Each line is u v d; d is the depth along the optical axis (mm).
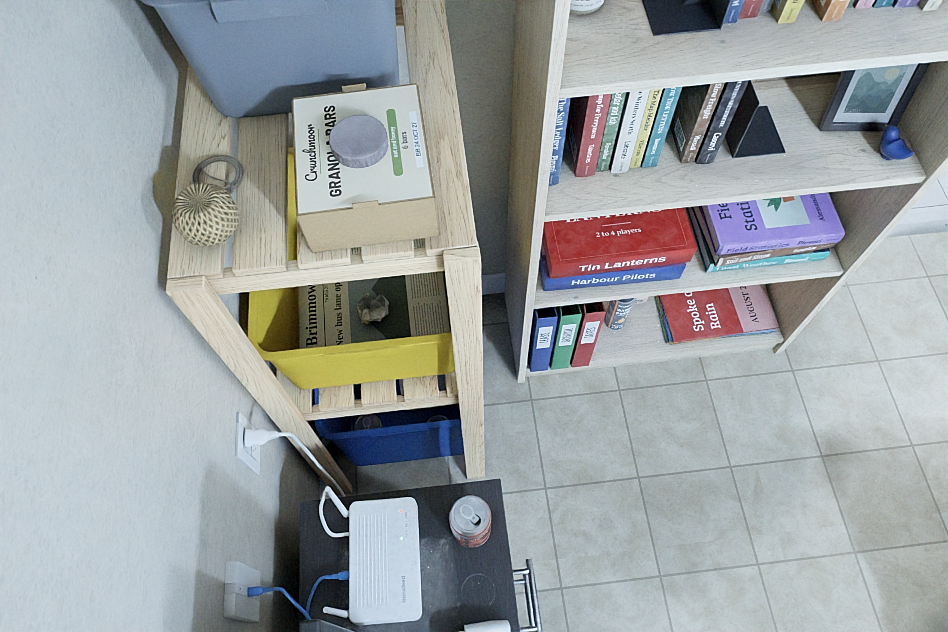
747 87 1160
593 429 1794
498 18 1171
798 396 1823
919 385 1831
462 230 855
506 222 1698
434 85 962
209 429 972
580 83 945
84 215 692
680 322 1821
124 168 793
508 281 1801
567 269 1413
